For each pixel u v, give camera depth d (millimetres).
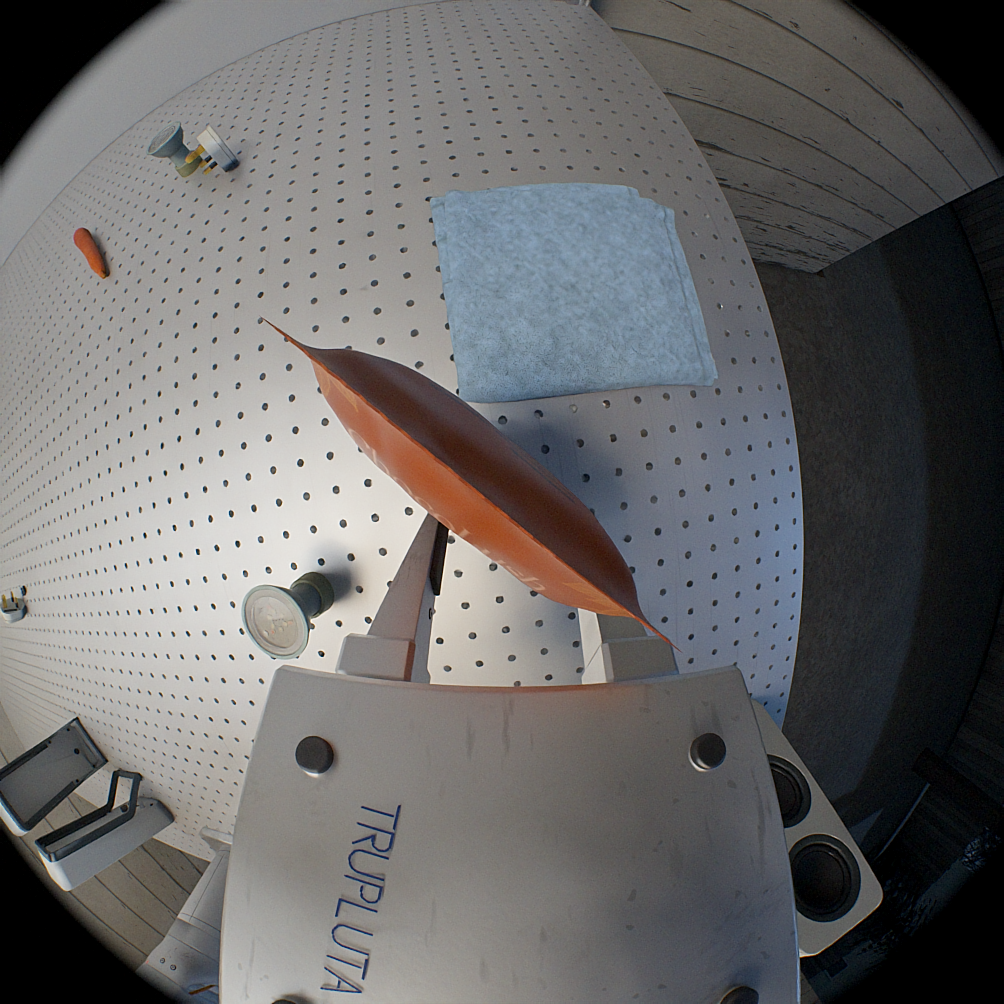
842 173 468
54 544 209
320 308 220
